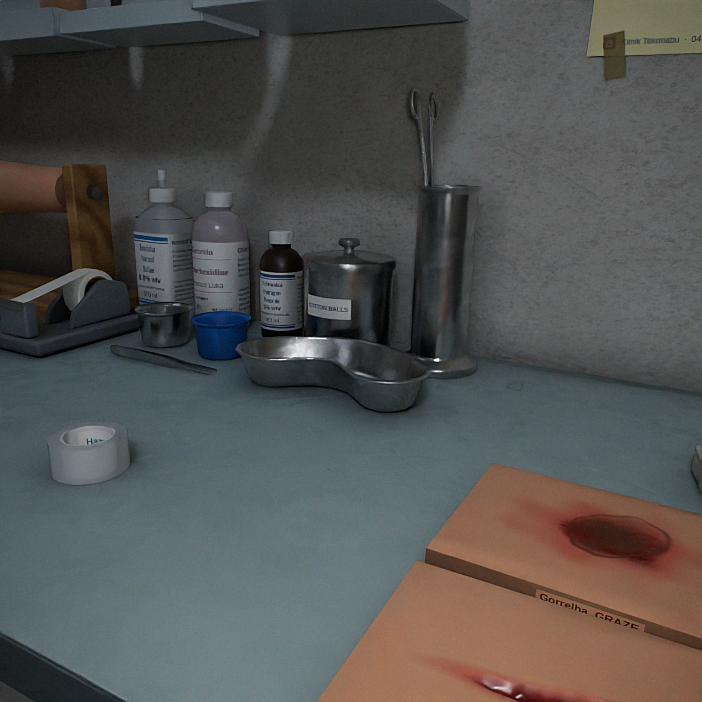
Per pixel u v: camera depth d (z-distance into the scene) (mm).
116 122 910
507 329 712
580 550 345
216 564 348
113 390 601
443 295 642
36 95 973
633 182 617
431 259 637
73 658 282
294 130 778
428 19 597
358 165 749
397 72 700
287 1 542
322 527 386
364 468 461
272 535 376
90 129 937
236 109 810
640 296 639
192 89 835
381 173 738
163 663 280
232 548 363
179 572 341
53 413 545
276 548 364
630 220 626
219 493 422
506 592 310
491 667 264
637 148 609
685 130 587
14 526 380
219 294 784
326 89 745
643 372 655
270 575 340
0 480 432
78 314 735
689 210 601
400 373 616
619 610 302
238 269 787
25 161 1021
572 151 636
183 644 291
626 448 504
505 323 711
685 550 347
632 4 582
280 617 309
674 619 295
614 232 636
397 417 554
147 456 471
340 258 676
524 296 694
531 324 698
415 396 566
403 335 775
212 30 674
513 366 700
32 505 402
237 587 330
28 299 695
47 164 998
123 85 888
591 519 374
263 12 585
